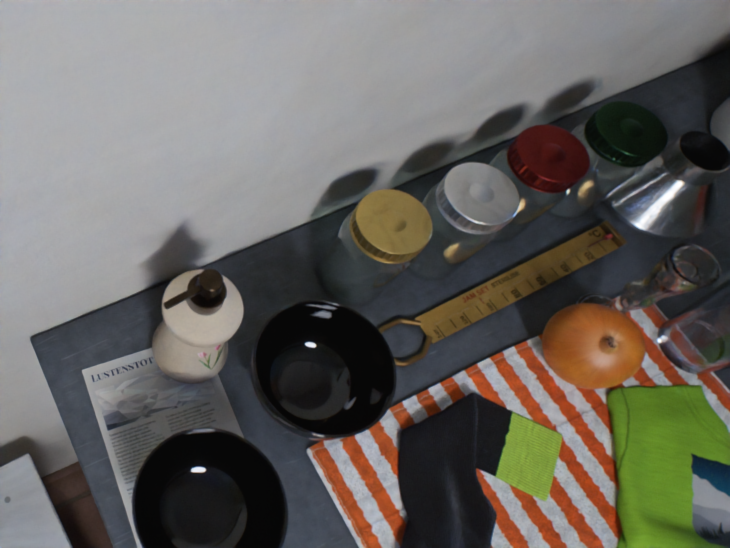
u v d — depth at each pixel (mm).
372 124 565
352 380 593
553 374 620
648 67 745
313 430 571
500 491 575
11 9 297
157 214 542
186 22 354
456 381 620
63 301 618
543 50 581
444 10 452
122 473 594
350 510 571
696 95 772
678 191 660
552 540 555
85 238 525
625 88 777
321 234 699
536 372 622
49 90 355
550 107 722
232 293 533
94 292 631
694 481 561
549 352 596
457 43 502
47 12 307
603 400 608
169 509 553
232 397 623
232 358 640
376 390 563
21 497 926
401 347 641
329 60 447
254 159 529
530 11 506
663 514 552
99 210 495
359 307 661
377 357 567
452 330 642
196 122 445
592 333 566
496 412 602
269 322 564
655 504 557
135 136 429
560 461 584
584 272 672
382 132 589
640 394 607
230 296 529
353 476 584
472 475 576
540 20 527
